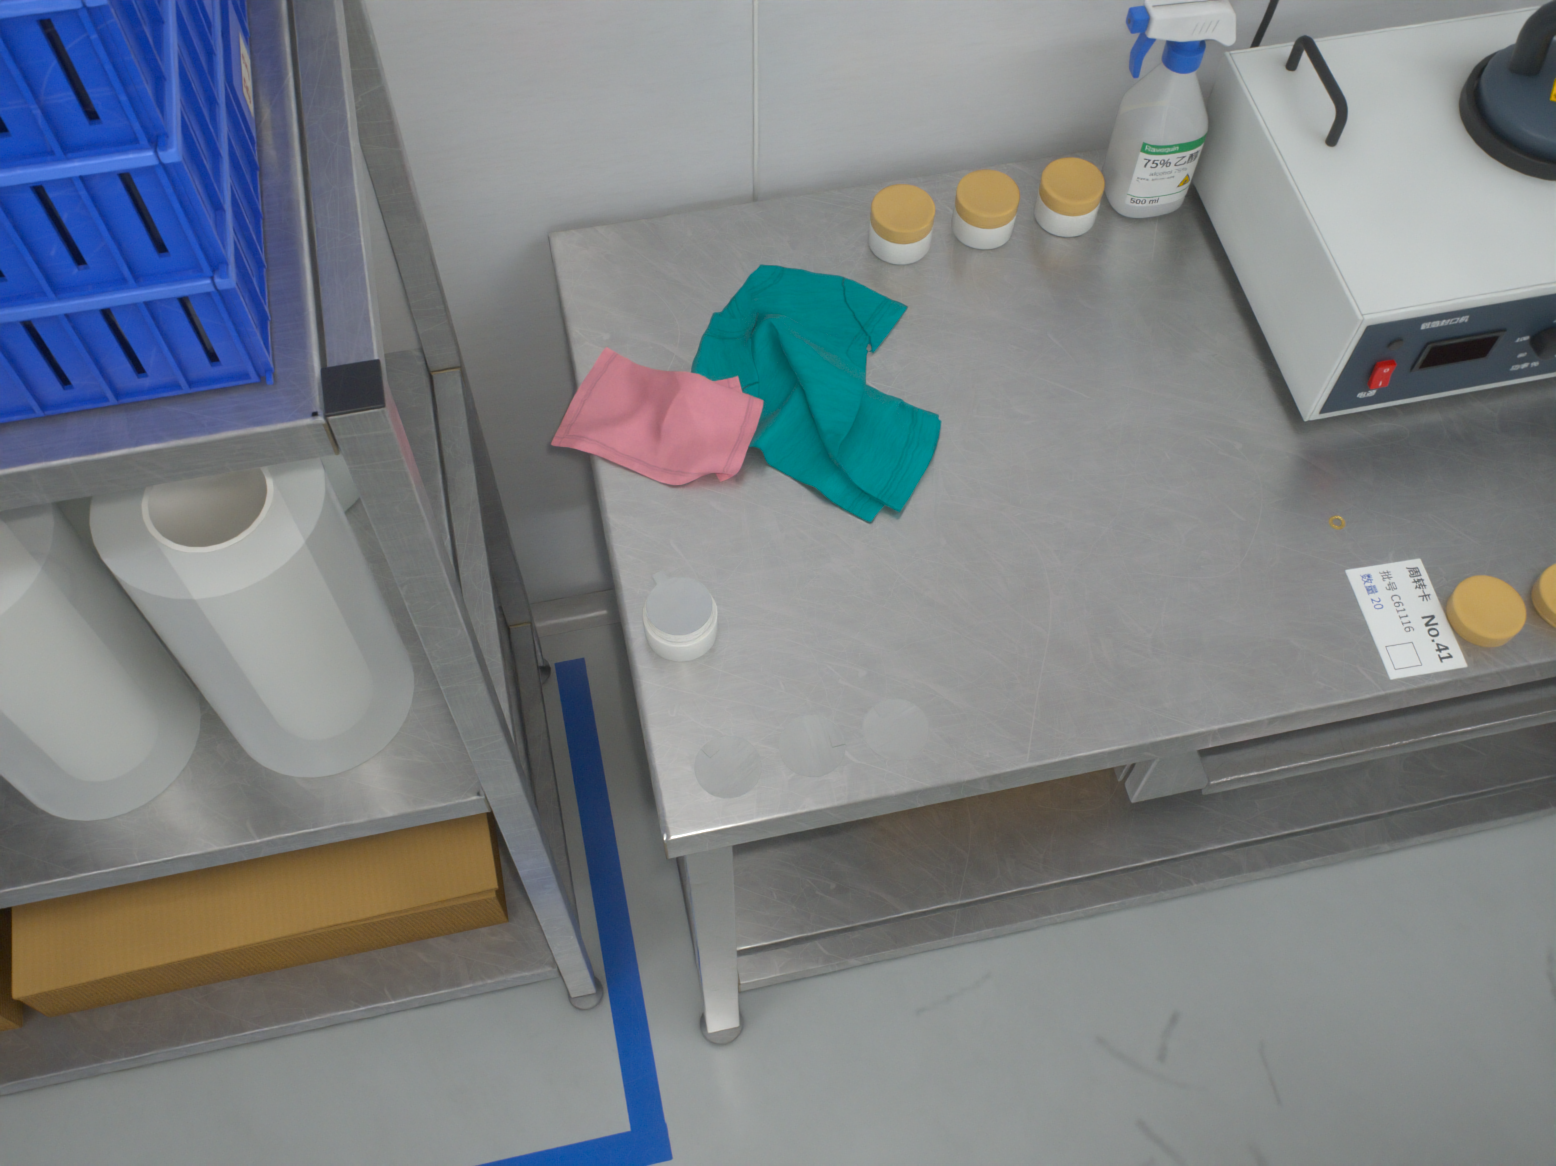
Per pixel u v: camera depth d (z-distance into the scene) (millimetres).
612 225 1418
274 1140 1734
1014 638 1219
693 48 1292
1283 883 1904
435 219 1396
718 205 1462
